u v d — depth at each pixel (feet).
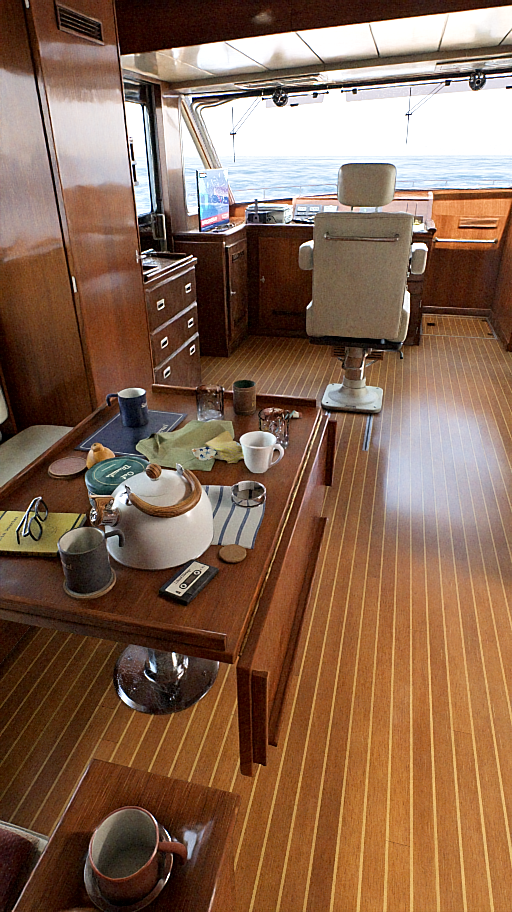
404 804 4.428
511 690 5.366
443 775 4.634
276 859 4.086
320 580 6.768
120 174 7.212
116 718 5.118
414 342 15.080
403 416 11.008
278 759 4.763
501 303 16.166
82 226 6.489
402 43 9.619
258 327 15.928
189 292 10.146
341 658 5.717
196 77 11.561
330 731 4.993
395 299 9.295
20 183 6.051
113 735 4.968
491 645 5.860
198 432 4.800
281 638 3.870
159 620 3.006
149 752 4.824
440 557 7.145
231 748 4.854
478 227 16.656
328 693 5.345
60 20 5.713
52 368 7.136
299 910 3.809
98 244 6.879
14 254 6.481
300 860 4.080
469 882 3.951
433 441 10.041
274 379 12.864
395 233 8.587
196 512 3.391
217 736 4.954
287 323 15.593
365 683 5.445
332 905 3.834
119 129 7.060
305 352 14.620
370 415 11.032
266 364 13.792
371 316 9.586
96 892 2.078
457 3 7.484
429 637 5.961
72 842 2.228
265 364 13.792
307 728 5.020
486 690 5.367
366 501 8.309
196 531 3.386
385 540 7.466
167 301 9.202
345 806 4.417
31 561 3.450
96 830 2.120
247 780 4.604
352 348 10.946
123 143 7.198
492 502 8.270
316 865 4.050
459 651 5.791
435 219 16.825
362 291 9.324
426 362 13.871
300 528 4.239
